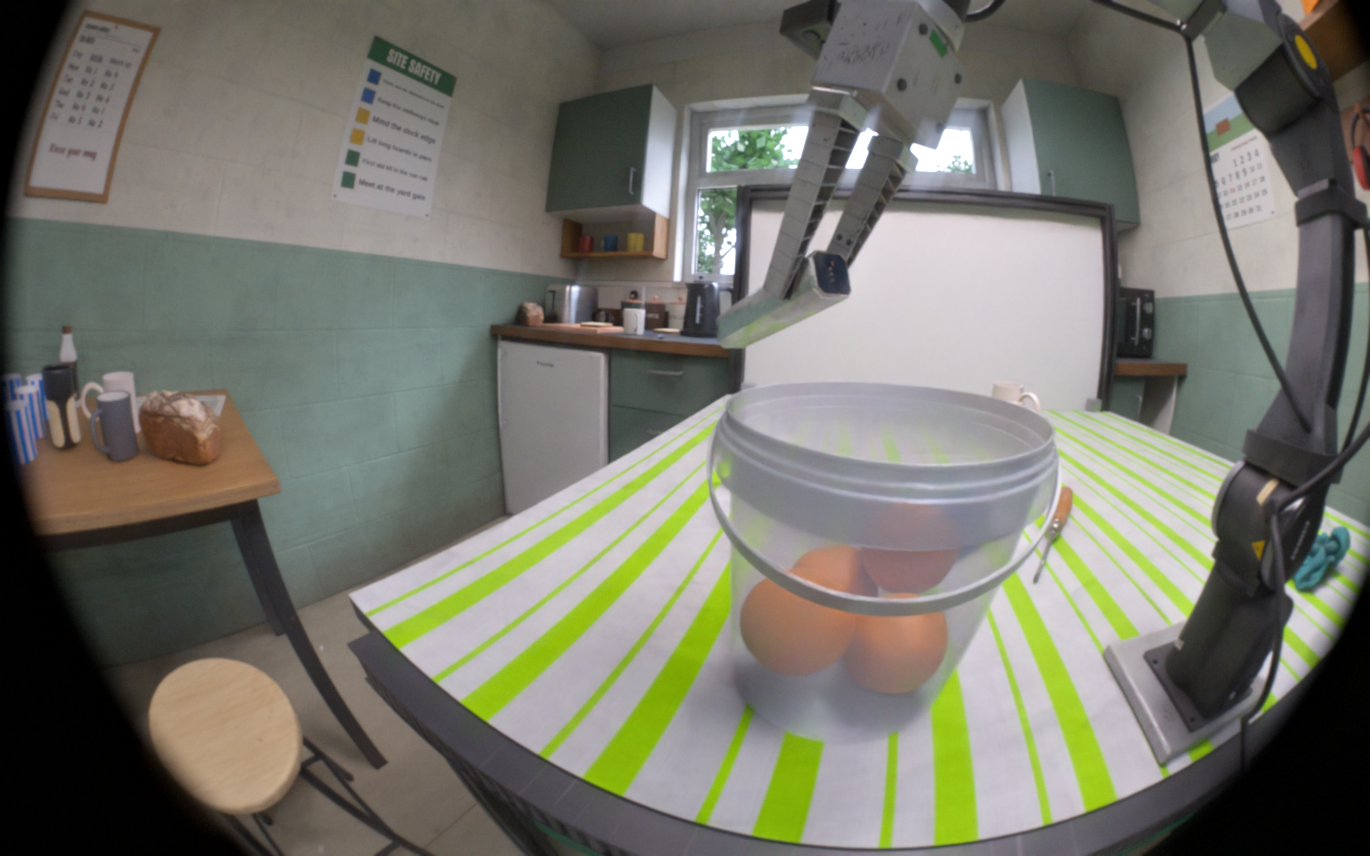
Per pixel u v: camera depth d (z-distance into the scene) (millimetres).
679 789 112
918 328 1059
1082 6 1058
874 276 1103
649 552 367
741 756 137
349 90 857
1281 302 304
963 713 138
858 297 1118
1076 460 523
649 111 1746
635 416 1420
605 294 2149
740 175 2073
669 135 1968
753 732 155
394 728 413
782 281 217
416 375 1255
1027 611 217
